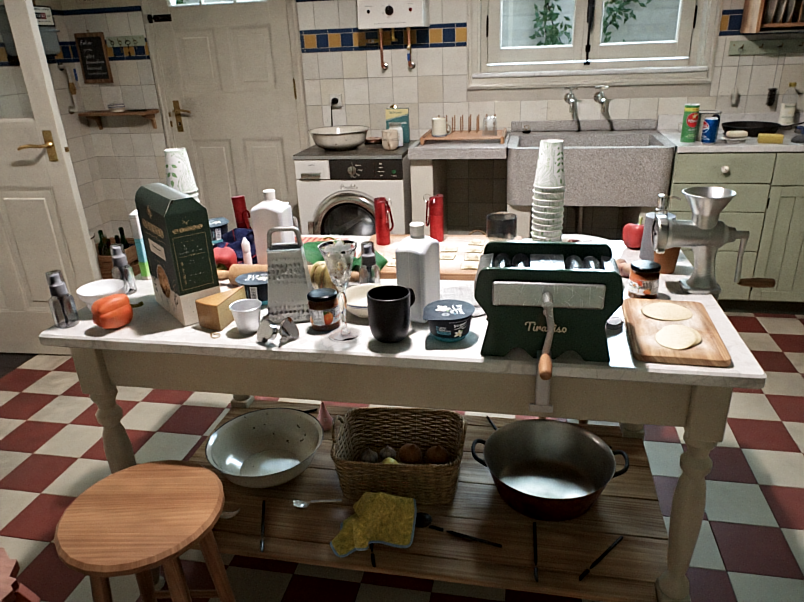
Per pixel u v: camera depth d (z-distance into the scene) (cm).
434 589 170.7
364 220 384.4
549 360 109.0
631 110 347.8
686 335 119.8
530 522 165.0
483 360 119.8
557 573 149.0
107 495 128.4
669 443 226.8
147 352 142.4
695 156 296.2
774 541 181.7
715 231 139.5
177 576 120.4
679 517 130.5
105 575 110.8
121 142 415.9
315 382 136.6
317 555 157.3
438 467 164.8
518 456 187.7
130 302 154.3
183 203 131.1
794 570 171.8
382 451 190.1
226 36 376.0
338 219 388.2
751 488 203.0
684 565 135.3
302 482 183.8
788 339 298.1
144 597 145.1
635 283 141.7
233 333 135.1
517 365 118.5
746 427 234.0
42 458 233.6
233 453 194.1
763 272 311.1
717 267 314.5
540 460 188.3
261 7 365.5
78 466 228.2
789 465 212.8
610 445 194.4
